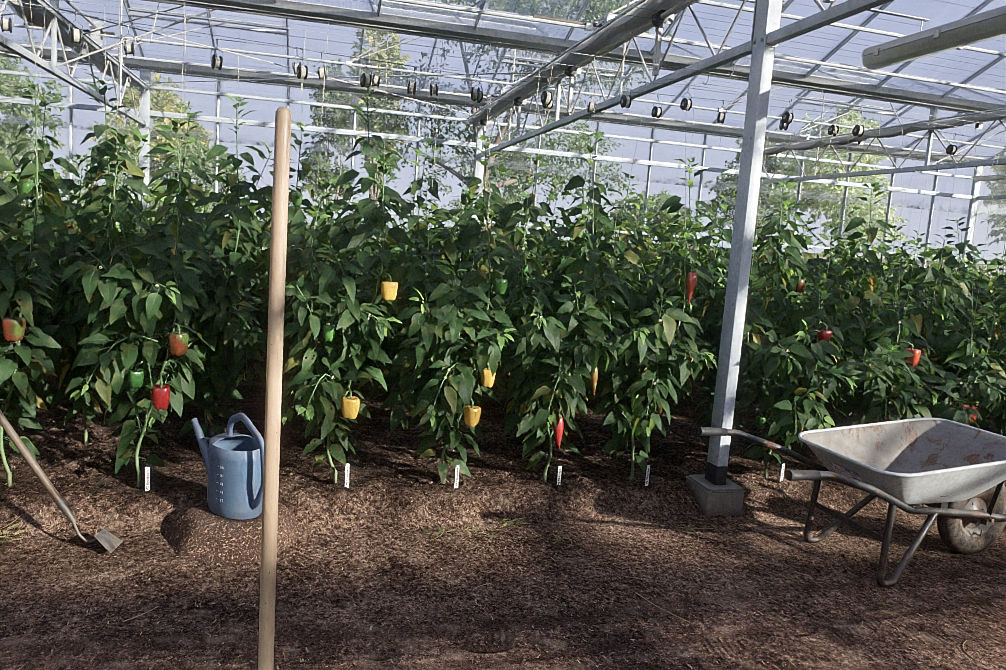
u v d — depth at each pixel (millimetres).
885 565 3022
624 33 5018
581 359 3458
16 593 2504
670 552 3259
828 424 3675
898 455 3564
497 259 3914
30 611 2401
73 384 2937
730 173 10529
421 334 3384
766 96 3532
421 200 3959
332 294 3224
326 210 3766
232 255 3606
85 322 3618
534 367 3592
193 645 2286
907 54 3138
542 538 3310
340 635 2408
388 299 3311
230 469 2972
